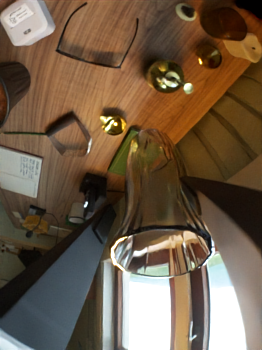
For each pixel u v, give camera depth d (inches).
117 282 26.99
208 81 7.99
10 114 11.53
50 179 22.07
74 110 12.31
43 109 11.81
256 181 6.51
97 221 3.00
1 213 48.05
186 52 6.17
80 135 15.11
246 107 7.02
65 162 18.86
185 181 2.61
